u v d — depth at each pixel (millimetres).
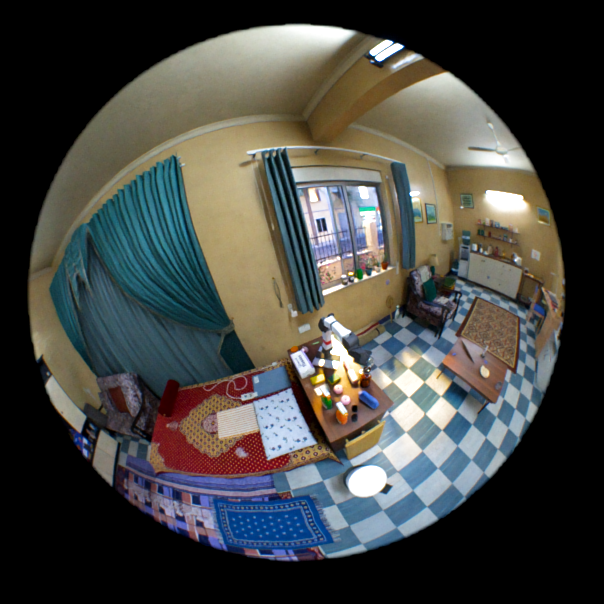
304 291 1578
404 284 2289
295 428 839
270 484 608
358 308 2066
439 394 940
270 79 341
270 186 1055
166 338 1263
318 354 1216
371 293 2061
